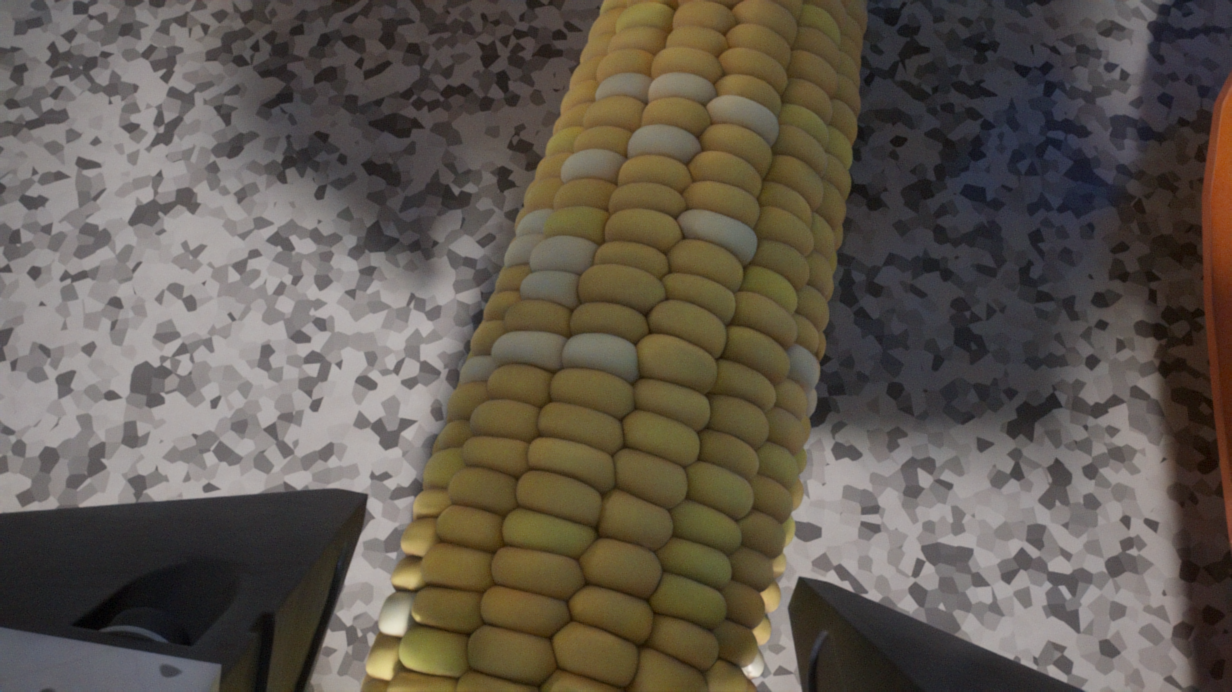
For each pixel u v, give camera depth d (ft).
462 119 0.591
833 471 0.529
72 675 0.192
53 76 0.593
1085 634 0.505
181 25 0.607
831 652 0.391
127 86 0.592
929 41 0.619
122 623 0.226
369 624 0.497
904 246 0.573
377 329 0.547
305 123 0.587
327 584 0.346
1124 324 0.561
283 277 0.555
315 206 0.570
